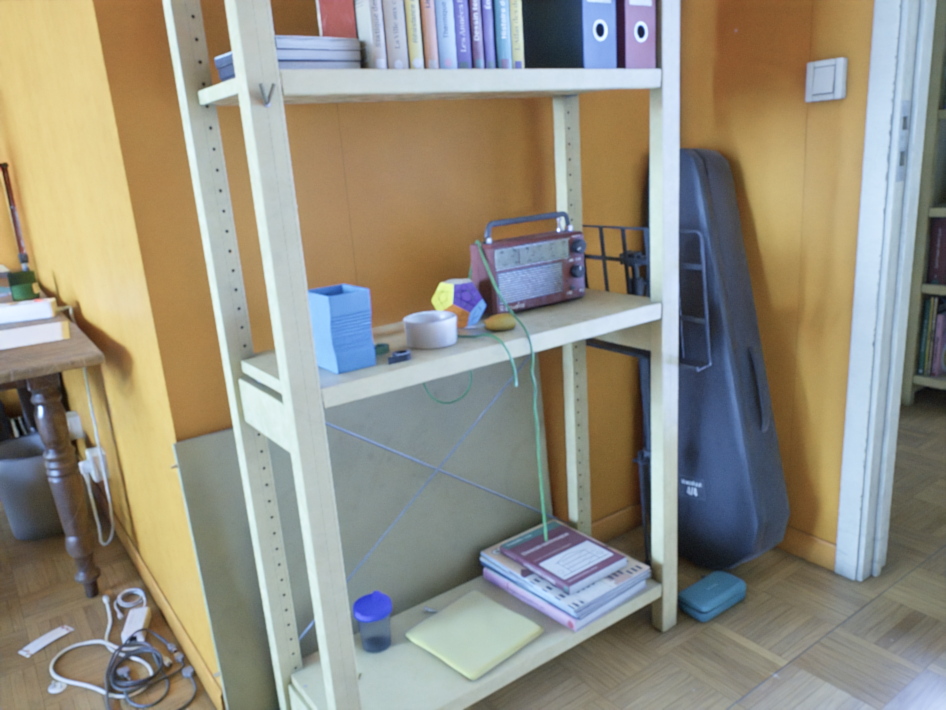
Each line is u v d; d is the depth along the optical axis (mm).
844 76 1567
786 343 1823
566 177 1607
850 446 1733
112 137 1221
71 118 1481
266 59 937
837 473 1786
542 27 1308
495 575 1663
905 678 1473
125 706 1556
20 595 2007
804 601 1735
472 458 1697
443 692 1352
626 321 1413
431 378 1176
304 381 1047
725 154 1848
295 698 1406
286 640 1412
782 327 1822
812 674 1502
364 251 1477
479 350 1221
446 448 1651
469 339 1288
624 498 2081
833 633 1619
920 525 2022
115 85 1173
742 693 1465
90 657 1724
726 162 1797
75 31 1278
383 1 1041
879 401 1679
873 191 1569
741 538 1759
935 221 2682
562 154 1598
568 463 1808
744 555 1761
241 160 1306
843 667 1515
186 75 1132
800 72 1652
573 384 1733
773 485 1758
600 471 2002
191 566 1464
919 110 1524
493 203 1638
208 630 1462
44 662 1719
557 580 1536
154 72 1202
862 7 1520
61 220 1892
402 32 1066
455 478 1676
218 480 1365
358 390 1103
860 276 1629
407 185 1506
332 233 1430
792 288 1779
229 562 1396
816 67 1605
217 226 1199
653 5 1314
